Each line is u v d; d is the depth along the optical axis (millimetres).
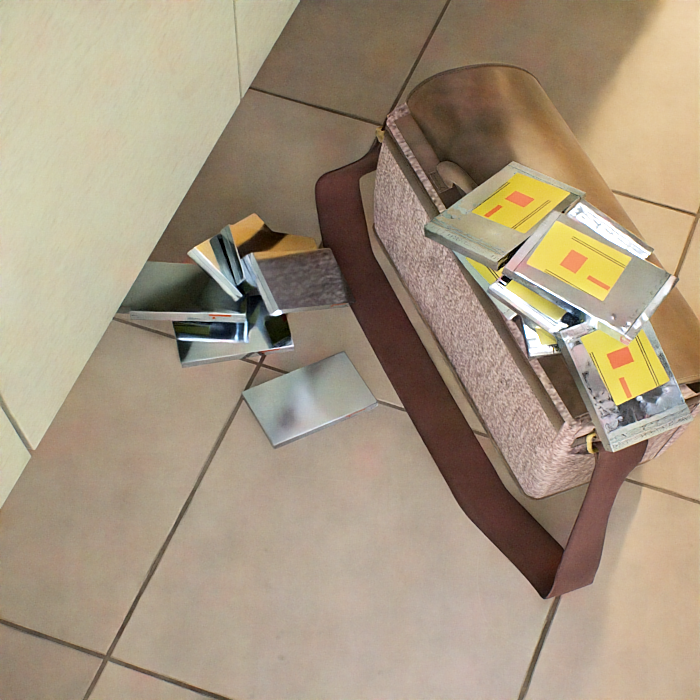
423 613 1135
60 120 826
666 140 1370
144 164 1011
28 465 1188
